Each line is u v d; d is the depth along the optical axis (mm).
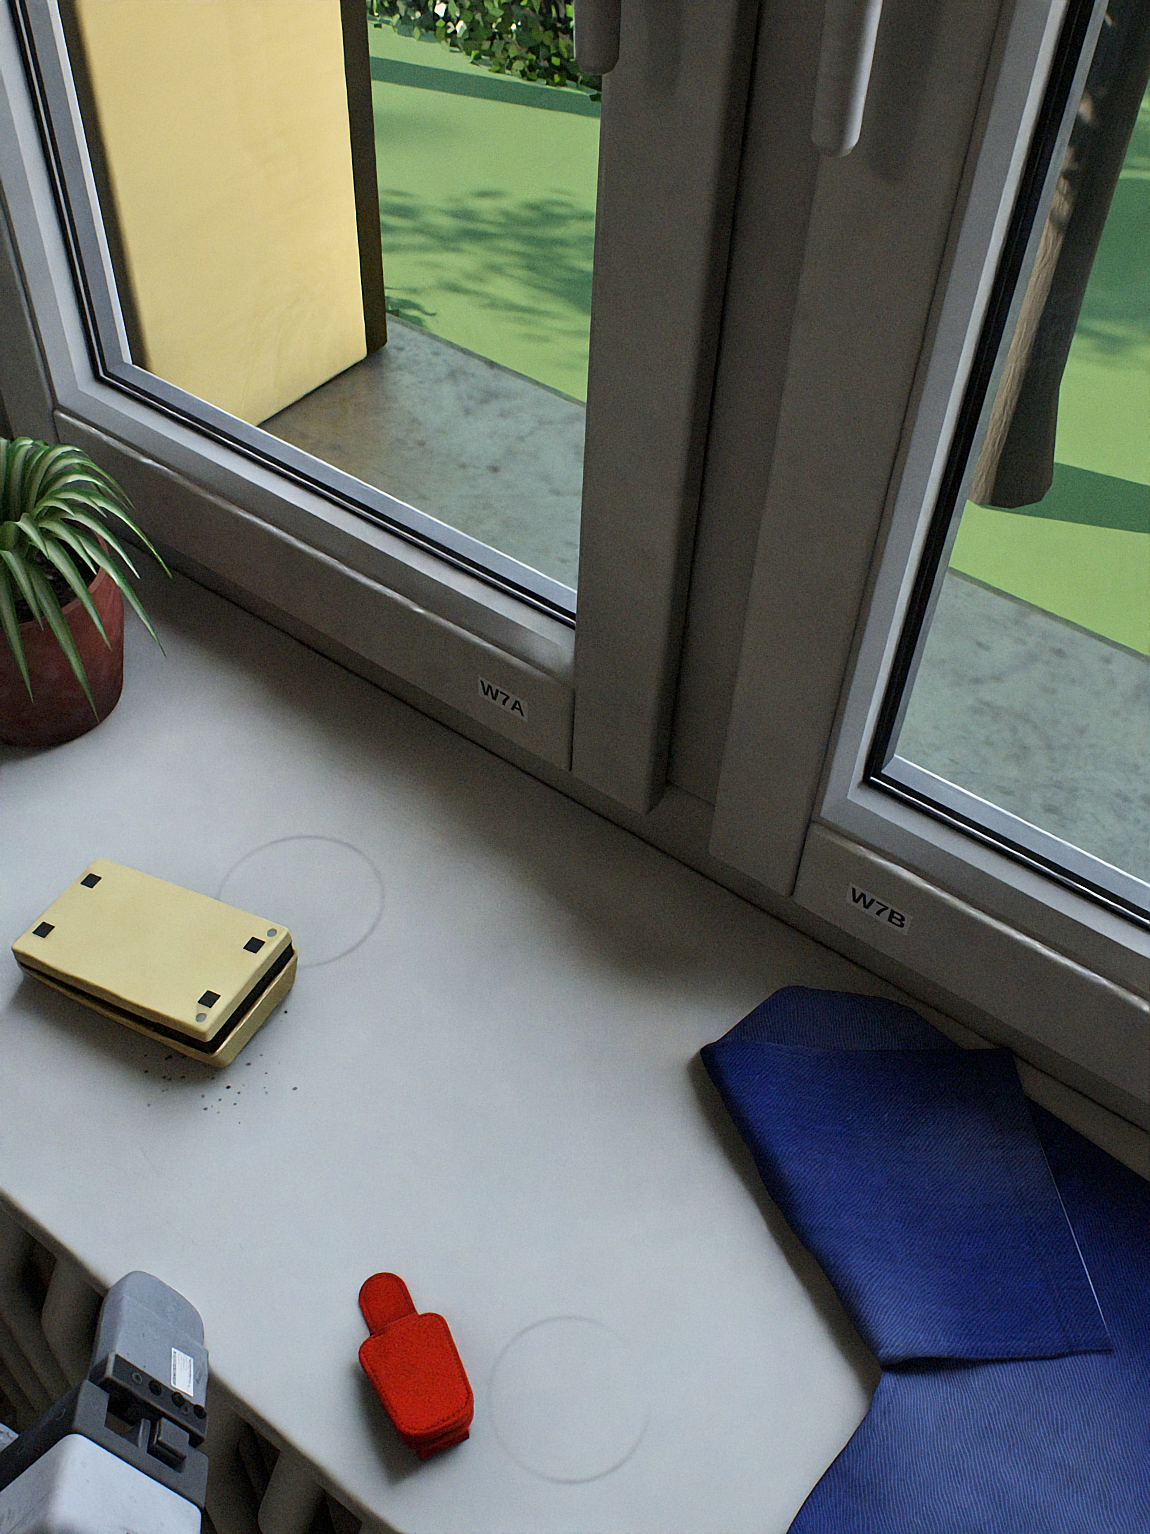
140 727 936
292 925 837
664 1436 657
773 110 559
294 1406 660
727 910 855
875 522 618
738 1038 788
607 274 625
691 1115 765
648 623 739
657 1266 710
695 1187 738
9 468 858
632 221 601
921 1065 780
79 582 826
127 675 967
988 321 567
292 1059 779
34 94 842
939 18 479
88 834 876
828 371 586
